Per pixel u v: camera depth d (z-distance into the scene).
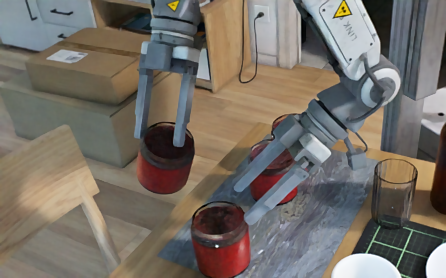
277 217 0.906
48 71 2.288
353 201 0.930
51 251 1.936
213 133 2.524
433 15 1.089
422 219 0.887
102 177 2.286
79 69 2.222
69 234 2.005
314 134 0.715
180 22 0.778
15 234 0.998
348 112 0.711
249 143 1.095
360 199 0.933
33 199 1.023
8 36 3.382
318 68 3.022
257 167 0.797
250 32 3.036
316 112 0.713
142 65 0.810
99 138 2.290
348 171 1.000
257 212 0.732
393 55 1.202
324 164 1.021
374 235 0.859
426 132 1.357
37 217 1.034
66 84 2.283
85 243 1.961
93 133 2.293
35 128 2.481
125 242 1.955
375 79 0.676
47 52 2.380
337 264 0.736
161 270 0.823
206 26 2.629
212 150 2.409
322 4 0.606
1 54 3.404
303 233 0.871
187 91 0.795
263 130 1.133
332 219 0.895
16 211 0.996
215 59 2.760
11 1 3.185
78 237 1.989
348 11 0.623
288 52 2.974
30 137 2.543
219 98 2.797
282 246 0.850
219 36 2.742
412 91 1.186
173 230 0.895
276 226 0.888
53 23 3.125
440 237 0.848
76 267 1.865
